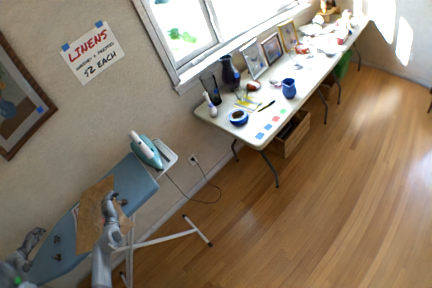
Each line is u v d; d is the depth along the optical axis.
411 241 0.878
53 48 0.680
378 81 1.970
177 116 1.346
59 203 0.979
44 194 0.893
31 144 0.765
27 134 0.718
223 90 1.439
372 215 1.140
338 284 0.945
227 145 1.844
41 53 0.649
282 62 1.469
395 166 1.281
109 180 0.969
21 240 0.832
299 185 1.533
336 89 2.055
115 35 0.859
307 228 1.284
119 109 1.052
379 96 1.817
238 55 1.471
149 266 1.438
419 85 1.678
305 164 1.639
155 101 1.188
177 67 1.307
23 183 0.782
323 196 1.396
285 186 1.572
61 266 0.678
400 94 1.717
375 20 1.702
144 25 0.920
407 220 0.983
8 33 0.495
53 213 0.966
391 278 0.802
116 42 0.878
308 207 1.386
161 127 1.297
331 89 1.905
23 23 0.527
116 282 1.390
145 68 1.053
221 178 1.834
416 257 0.791
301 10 1.688
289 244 1.255
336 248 1.109
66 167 0.949
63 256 0.716
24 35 0.555
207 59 1.351
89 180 1.081
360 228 1.123
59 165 0.915
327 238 1.180
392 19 1.509
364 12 1.747
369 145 1.509
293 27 1.496
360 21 1.680
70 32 0.703
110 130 1.064
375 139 1.520
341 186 1.388
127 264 1.208
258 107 1.192
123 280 1.368
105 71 0.909
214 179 1.851
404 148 1.333
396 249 0.905
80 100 0.879
